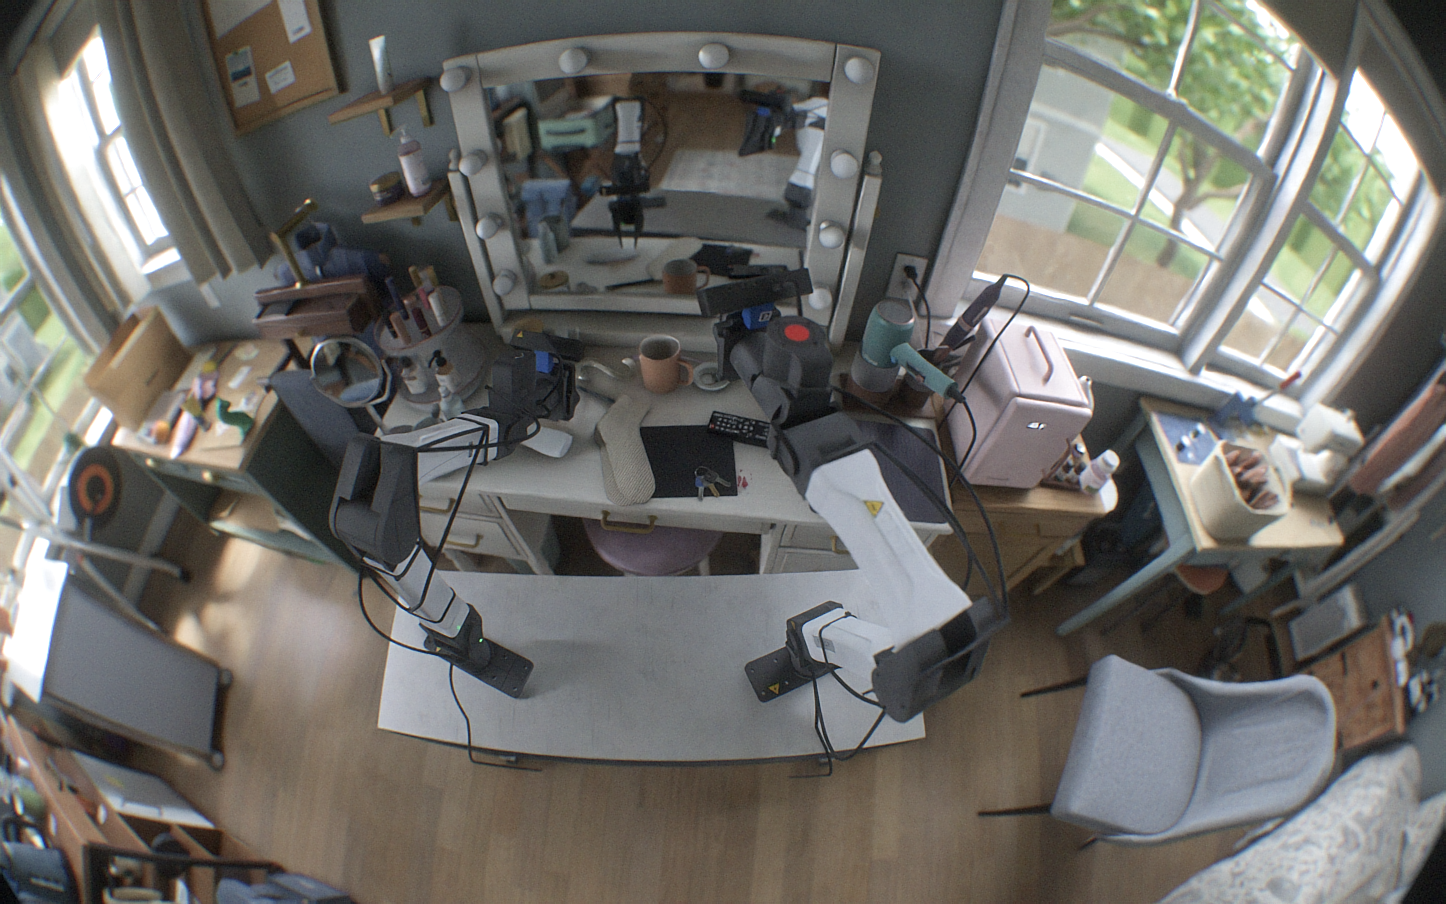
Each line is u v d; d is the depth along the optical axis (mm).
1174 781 732
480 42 632
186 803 828
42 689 343
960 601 392
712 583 854
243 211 783
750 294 517
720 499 902
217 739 1083
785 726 714
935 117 706
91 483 948
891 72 653
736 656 781
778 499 903
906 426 508
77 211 549
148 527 1437
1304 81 309
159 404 1021
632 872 1076
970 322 824
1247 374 1053
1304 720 477
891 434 992
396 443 473
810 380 477
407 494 475
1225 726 728
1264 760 535
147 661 828
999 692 1369
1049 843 1043
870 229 854
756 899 1034
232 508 1473
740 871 1087
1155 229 818
